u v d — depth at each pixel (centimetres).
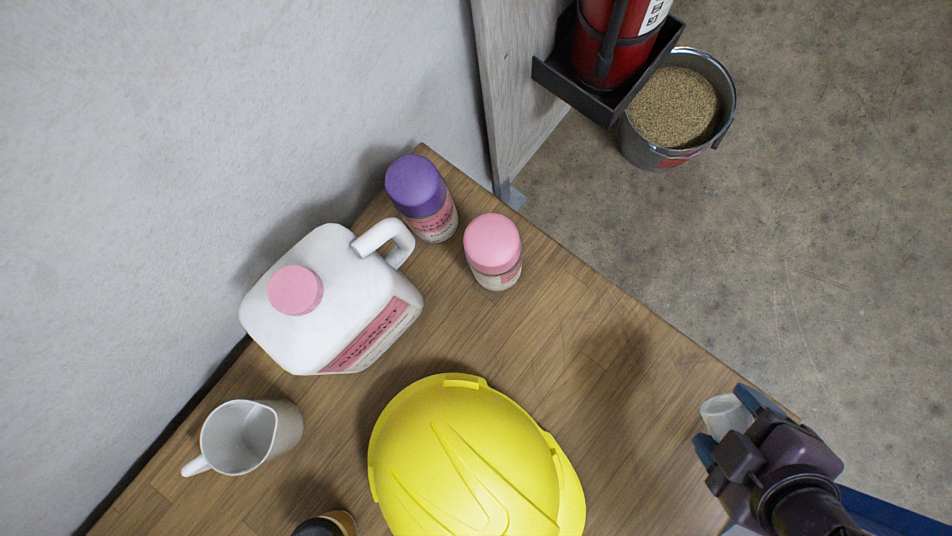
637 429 82.4
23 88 40.0
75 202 49.2
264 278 63.9
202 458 74.7
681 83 167.4
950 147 179.0
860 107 182.1
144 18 43.7
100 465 82.3
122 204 53.4
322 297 60.4
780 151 181.3
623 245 179.2
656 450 81.9
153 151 52.3
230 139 59.5
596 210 181.3
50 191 46.6
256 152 64.4
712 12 189.1
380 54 72.5
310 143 72.3
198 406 86.0
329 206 87.7
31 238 48.1
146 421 84.7
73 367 63.5
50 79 41.0
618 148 183.9
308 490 83.4
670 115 165.6
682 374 83.3
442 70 90.0
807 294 174.4
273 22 54.3
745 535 142.0
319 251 62.7
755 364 172.0
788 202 178.8
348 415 84.7
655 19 89.3
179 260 65.7
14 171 43.3
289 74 60.7
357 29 65.4
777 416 57.3
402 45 75.5
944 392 168.7
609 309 85.2
